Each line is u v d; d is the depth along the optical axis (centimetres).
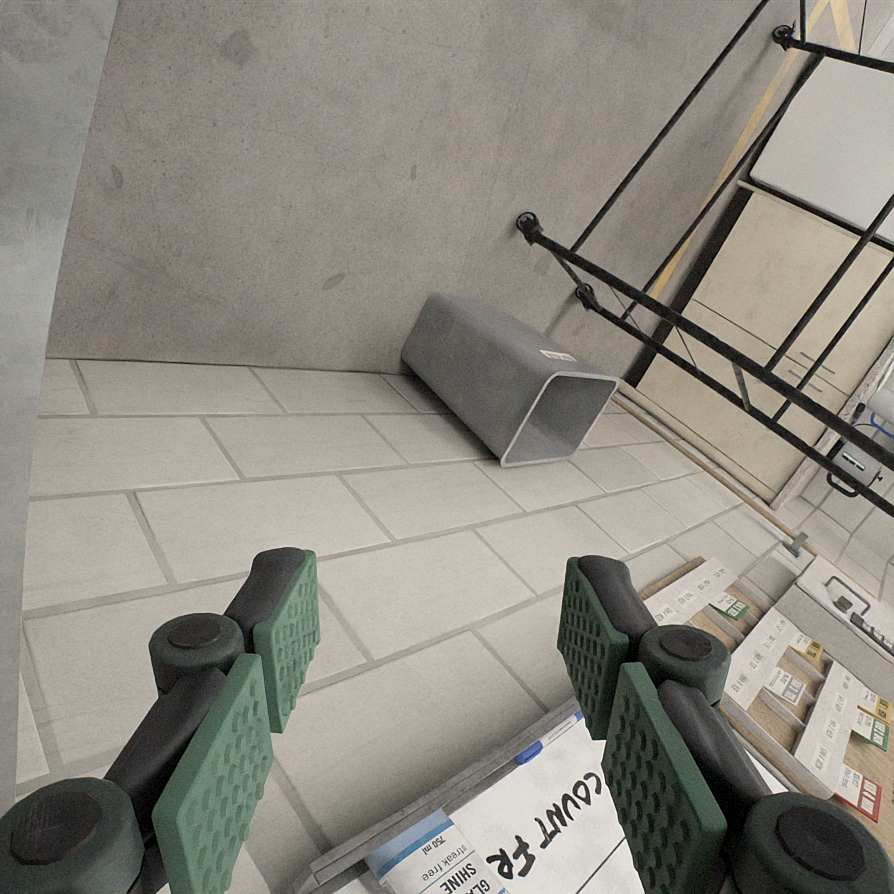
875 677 128.4
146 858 6.2
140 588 70.8
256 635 9.9
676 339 248.1
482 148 137.8
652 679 9.2
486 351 143.9
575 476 163.0
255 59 93.4
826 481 255.0
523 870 58.0
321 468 112.6
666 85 163.7
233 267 117.0
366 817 58.1
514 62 126.8
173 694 8.2
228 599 75.9
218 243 111.5
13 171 13.9
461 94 124.1
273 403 125.2
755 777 7.0
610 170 172.8
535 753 68.2
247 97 96.9
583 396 162.8
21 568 21.6
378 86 111.1
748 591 141.1
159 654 8.8
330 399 138.7
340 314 143.2
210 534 84.6
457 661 84.5
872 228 112.0
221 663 9.0
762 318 223.0
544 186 159.6
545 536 127.5
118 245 98.8
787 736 98.0
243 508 92.8
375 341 156.5
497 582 105.6
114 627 64.1
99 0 12.8
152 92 86.6
